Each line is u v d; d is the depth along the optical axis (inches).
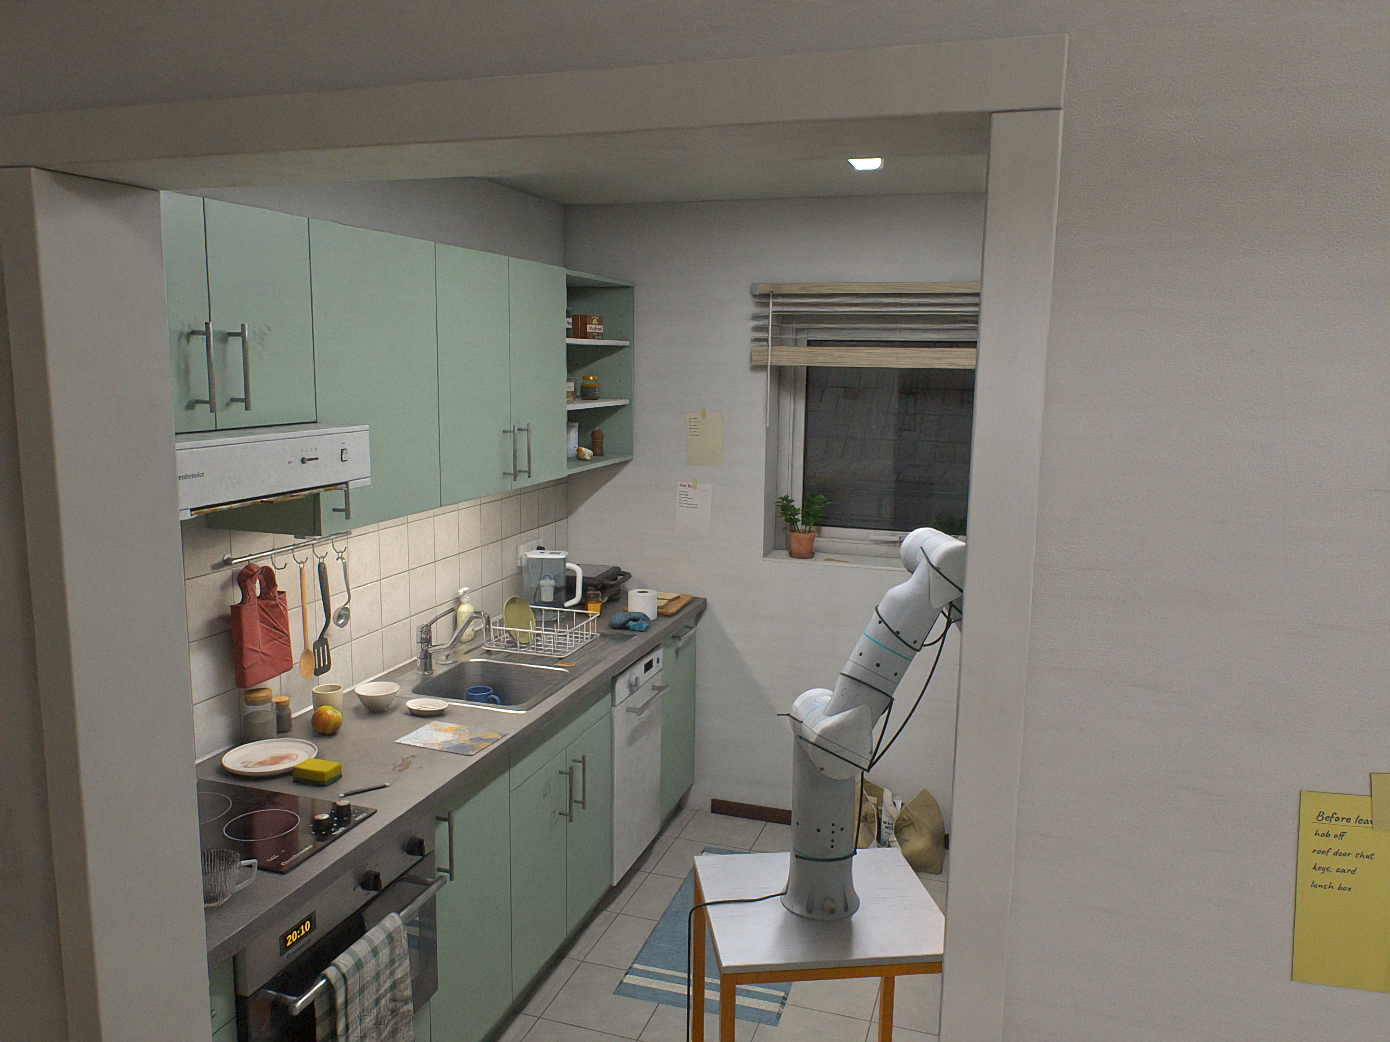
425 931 92.89
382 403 100.10
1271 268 28.27
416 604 130.80
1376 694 28.94
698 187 144.53
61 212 41.45
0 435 43.65
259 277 83.41
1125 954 32.10
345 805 85.84
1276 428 28.78
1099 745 31.46
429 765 97.36
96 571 44.06
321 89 36.59
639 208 160.83
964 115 29.64
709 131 32.25
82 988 45.70
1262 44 27.60
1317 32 27.18
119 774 45.84
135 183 44.12
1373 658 28.83
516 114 33.61
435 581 134.67
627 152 35.79
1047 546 31.12
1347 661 29.04
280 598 102.70
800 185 141.59
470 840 101.63
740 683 166.73
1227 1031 31.48
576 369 167.00
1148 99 28.62
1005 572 30.84
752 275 156.80
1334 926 30.06
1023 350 29.81
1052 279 29.38
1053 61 28.51
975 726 31.77
